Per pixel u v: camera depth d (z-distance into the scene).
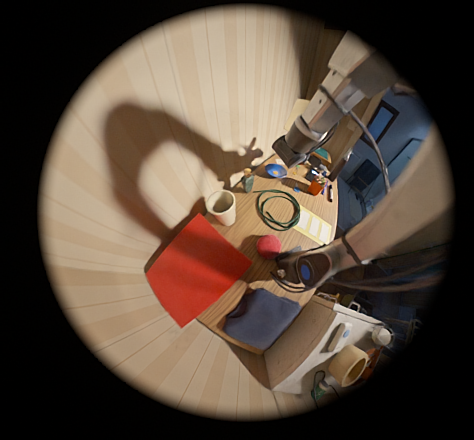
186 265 0.148
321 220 0.288
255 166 0.429
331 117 0.052
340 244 0.071
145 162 0.085
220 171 0.267
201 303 0.113
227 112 0.142
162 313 0.091
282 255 0.235
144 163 0.084
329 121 0.060
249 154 0.331
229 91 0.097
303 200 0.330
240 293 0.190
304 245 0.250
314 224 0.280
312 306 0.154
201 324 0.140
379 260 0.524
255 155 0.368
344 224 1.063
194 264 0.151
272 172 0.396
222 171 0.275
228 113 0.146
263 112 0.215
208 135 0.157
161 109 0.051
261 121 0.245
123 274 0.077
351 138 0.321
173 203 0.186
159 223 0.169
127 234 0.093
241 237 0.266
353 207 1.228
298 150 0.140
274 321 0.124
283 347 0.081
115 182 0.050
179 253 0.159
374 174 0.801
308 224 0.282
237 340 0.107
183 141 0.123
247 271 0.220
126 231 0.090
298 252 0.193
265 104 0.189
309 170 0.434
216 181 0.280
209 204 0.222
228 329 0.119
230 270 0.150
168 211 0.182
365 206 1.108
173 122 0.082
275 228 0.273
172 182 0.157
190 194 0.221
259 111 0.201
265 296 0.171
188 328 0.100
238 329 0.119
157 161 0.104
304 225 0.279
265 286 0.199
